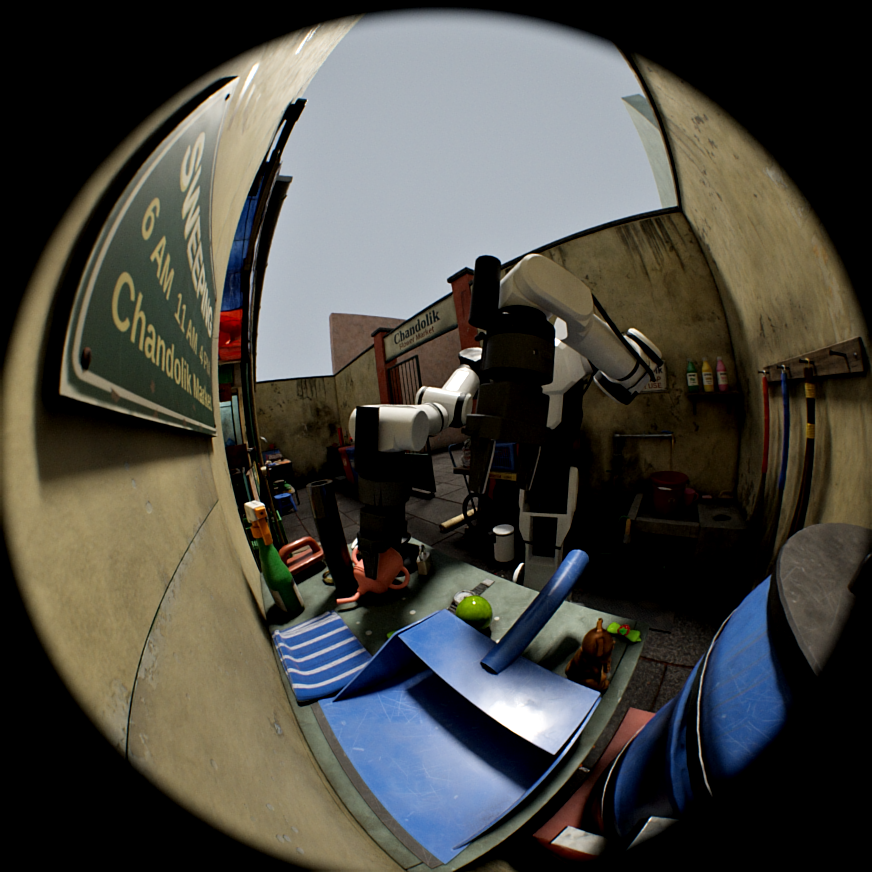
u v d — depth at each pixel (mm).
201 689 54
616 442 1767
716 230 432
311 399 6079
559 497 702
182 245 95
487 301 257
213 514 265
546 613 213
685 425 1317
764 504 526
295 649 267
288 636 293
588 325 262
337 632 317
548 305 245
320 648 278
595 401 1880
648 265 1193
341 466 6670
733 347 861
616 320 1566
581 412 724
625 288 1417
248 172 254
